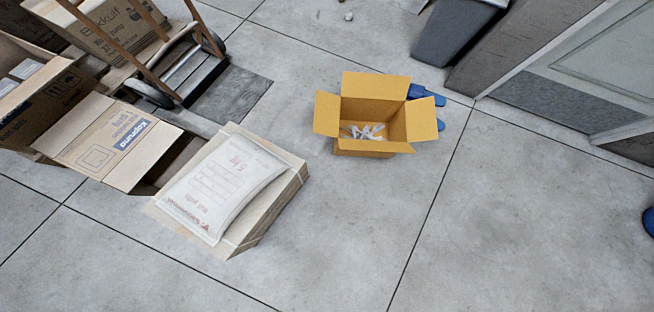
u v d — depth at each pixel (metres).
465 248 1.024
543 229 1.073
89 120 0.855
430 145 1.179
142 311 0.876
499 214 1.083
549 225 1.081
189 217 0.664
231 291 0.916
